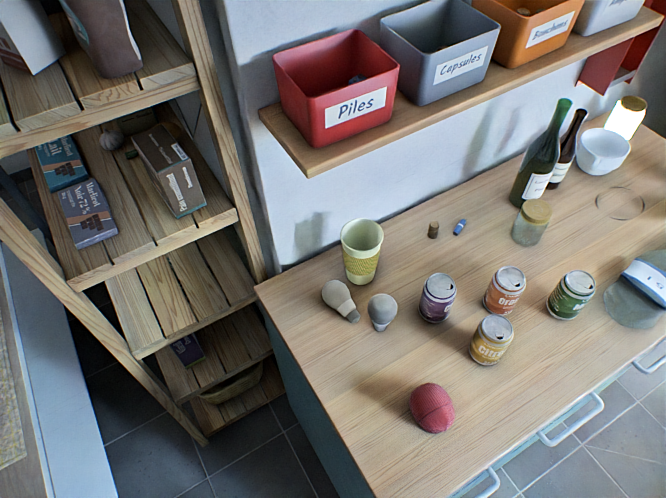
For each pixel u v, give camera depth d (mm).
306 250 1134
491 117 1153
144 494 1648
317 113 647
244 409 1726
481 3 790
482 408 908
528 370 951
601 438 1724
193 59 693
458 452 862
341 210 1094
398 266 1108
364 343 994
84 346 1988
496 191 1242
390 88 682
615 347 976
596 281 1071
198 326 1189
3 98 650
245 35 669
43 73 683
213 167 1366
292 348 991
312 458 1706
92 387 1882
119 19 622
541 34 782
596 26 858
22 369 1115
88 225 905
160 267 1256
